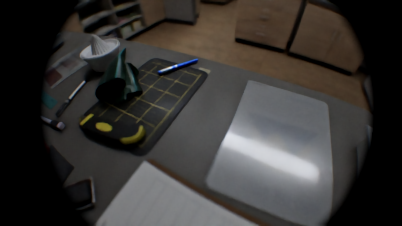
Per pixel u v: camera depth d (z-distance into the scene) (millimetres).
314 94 385
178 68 450
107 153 276
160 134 302
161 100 366
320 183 233
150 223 199
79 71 465
